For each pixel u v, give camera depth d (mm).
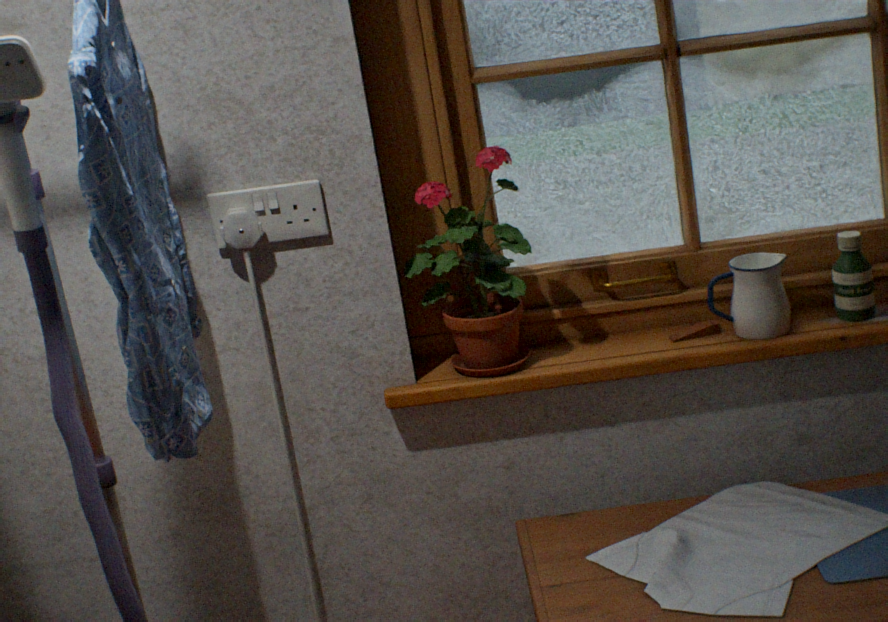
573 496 3145
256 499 3119
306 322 3017
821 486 3056
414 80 2987
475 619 3216
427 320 3127
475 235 3094
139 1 2829
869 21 3016
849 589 2765
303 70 2876
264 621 3198
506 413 3088
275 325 3016
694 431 3115
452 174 3033
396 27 2957
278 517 3132
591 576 2885
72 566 3145
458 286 3110
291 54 2867
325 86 2887
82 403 2766
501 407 3084
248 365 3037
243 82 2878
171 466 3091
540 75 3021
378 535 3153
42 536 3124
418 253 3087
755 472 3146
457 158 3048
